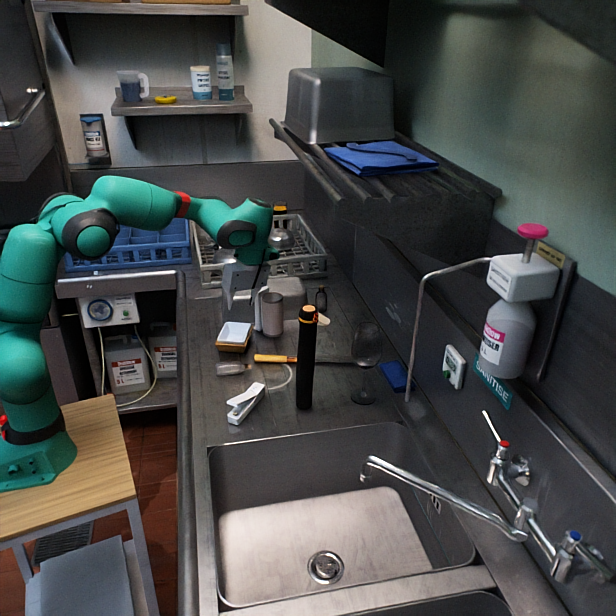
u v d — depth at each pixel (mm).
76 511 1269
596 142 845
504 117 1072
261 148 2715
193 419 1416
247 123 2643
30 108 1920
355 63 1929
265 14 2432
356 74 1432
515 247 1075
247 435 1369
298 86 1479
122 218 1215
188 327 1819
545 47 941
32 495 1311
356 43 1612
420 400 1486
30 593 1777
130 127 2403
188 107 2277
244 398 1415
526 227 918
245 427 1395
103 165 2609
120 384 2568
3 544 1226
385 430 1420
